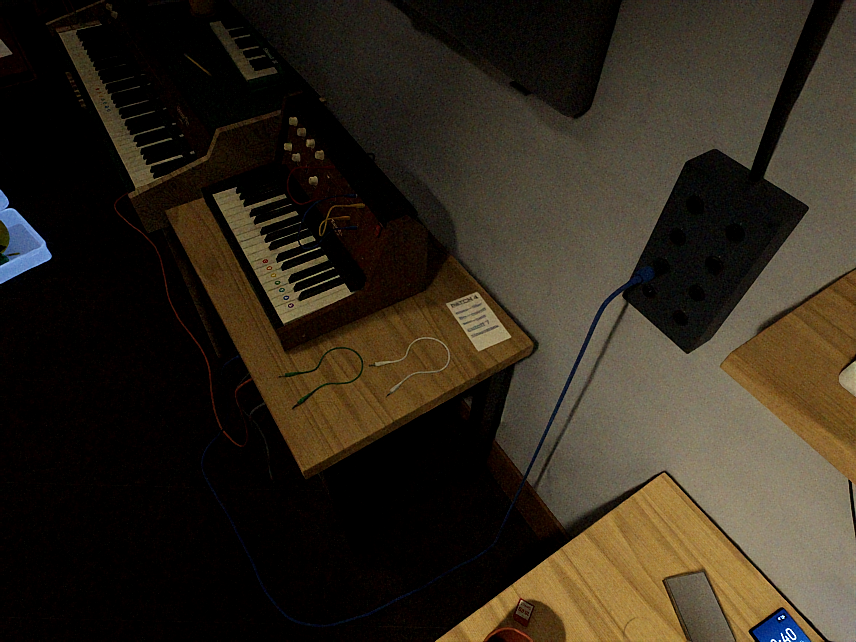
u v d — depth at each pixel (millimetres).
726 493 854
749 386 430
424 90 1109
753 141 584
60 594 1486
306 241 1178
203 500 1653
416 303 1161
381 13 1124
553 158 865
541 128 860
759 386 422
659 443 944
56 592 1488
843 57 485
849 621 753
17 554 1546
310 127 1184
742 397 745
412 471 1725
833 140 519
